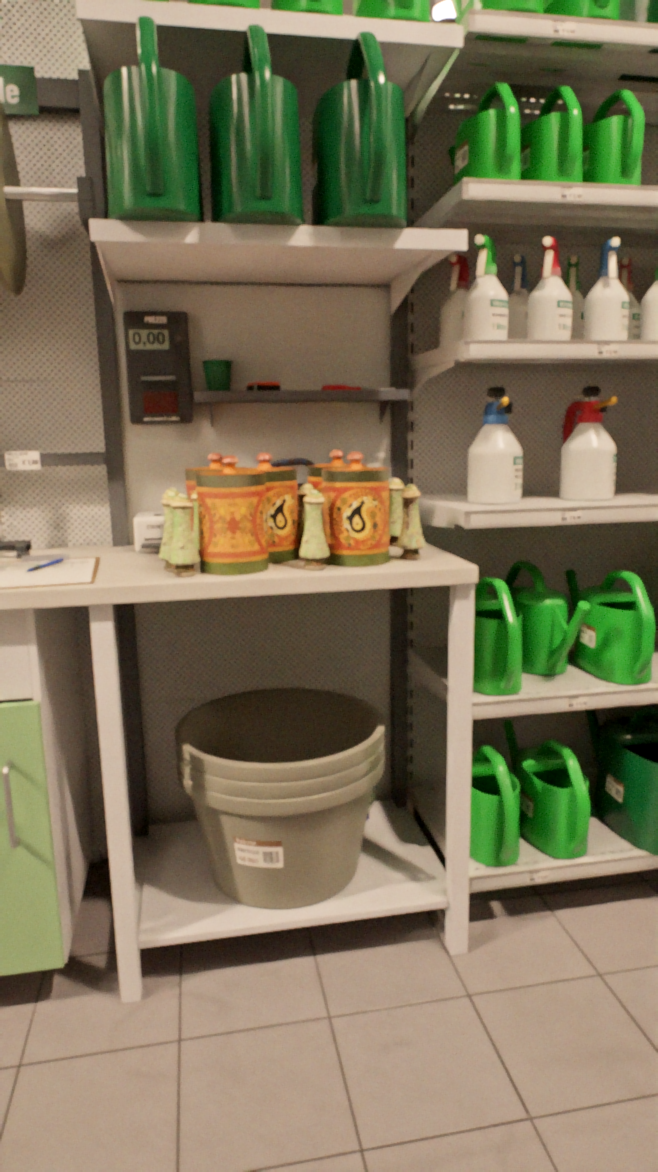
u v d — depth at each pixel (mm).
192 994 1630
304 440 1972
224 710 1966
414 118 1869
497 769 1787
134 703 1994
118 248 1514
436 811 2085
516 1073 1416
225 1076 1421
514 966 1697
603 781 2009
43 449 1910
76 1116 1343
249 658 2073
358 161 1388
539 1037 1498
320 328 1927
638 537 2259
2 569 1595
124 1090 1394
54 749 1578
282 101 1361
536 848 1893
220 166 1393
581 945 1761
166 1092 1388
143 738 2060
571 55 1651
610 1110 1336
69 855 1683
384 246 1489
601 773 2023
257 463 1961
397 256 1629
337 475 1536
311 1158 1258
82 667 1995
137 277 1797
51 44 1722
